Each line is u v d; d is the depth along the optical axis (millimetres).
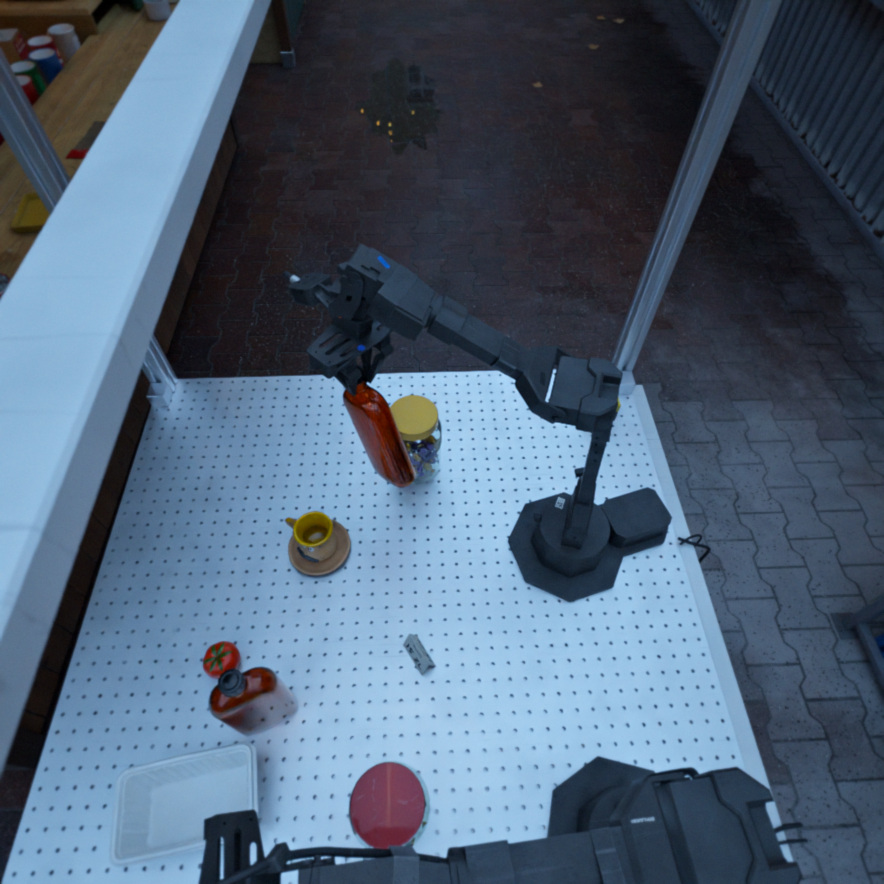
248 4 279
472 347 721
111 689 935
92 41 1962
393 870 408
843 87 3076
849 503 2031
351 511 1129
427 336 2489
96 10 2252
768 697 1657
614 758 885
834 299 2658
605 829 456
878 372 2397
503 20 4535
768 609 1806
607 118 3627
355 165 3274
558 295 2653
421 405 1068
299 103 3698
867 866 1428
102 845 814
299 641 983
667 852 450
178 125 210
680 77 3980
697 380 2360
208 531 1100
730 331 2527
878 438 2198
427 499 1146
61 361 142
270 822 833
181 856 808
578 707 927
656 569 1065
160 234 175
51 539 120
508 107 3697
